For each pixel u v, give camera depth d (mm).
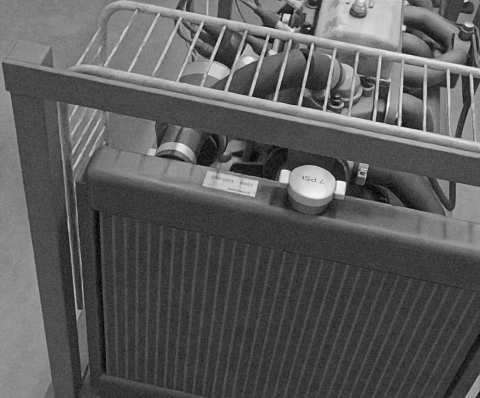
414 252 684
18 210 1799
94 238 768
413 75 948
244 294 783
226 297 793
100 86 599
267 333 823
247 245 730
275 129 596
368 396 871
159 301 820
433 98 983
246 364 873
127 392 958
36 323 1577
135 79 673
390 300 746
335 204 696
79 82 601
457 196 1999
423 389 841
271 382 890
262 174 1007
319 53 803
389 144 585
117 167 701
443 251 678
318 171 688
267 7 2594
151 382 942
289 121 588
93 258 787
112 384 952
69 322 869
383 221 687
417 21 1054
